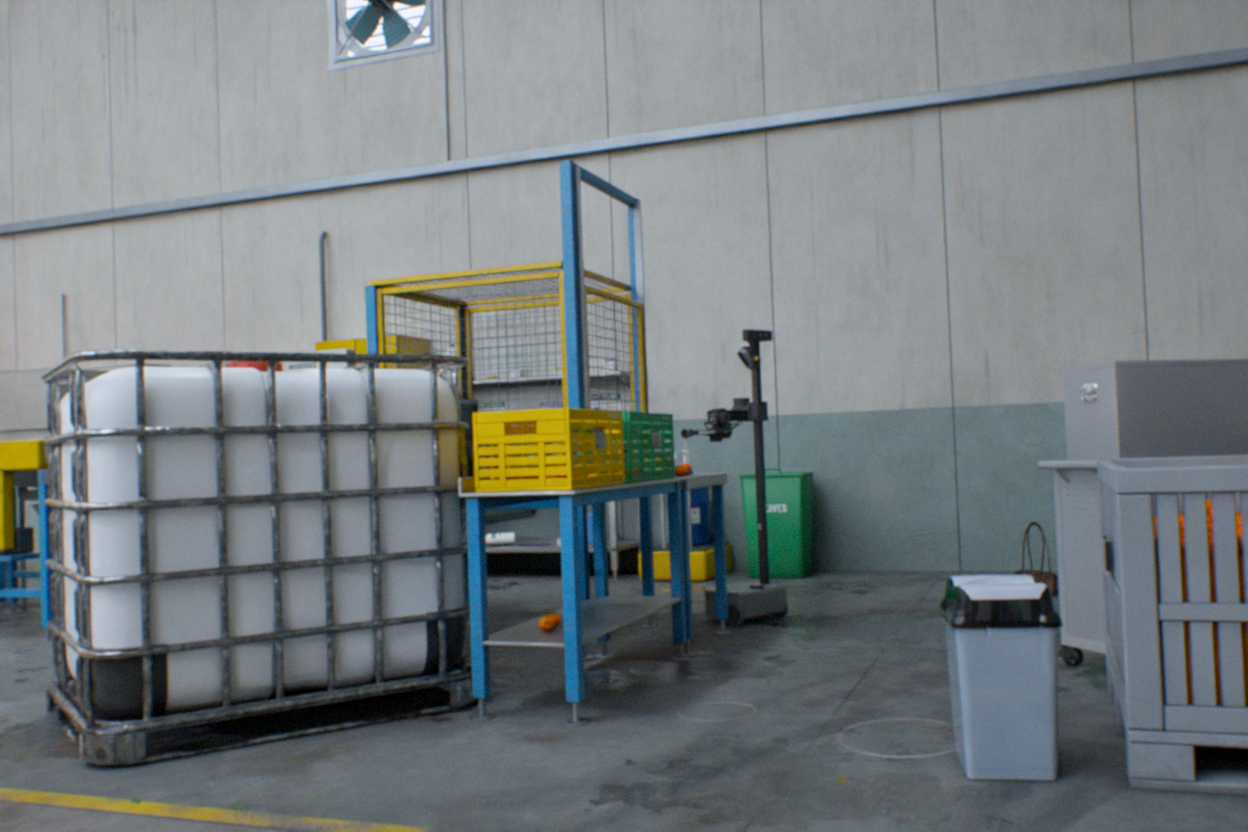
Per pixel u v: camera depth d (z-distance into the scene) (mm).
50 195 9913
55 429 3755
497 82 8373
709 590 5397
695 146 7823
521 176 8292
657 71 7929
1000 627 2746
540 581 7442
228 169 9234
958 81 7207
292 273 8997
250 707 3364
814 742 3177
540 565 8194
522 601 6462
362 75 8791
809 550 7266
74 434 3252
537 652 4783
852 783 2782
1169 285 6760
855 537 7397
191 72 9382
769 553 7104
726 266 7732
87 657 3201
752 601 5302
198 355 3323
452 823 2591
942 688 3803
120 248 9624
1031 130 7048
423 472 3740
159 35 9507
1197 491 2621
